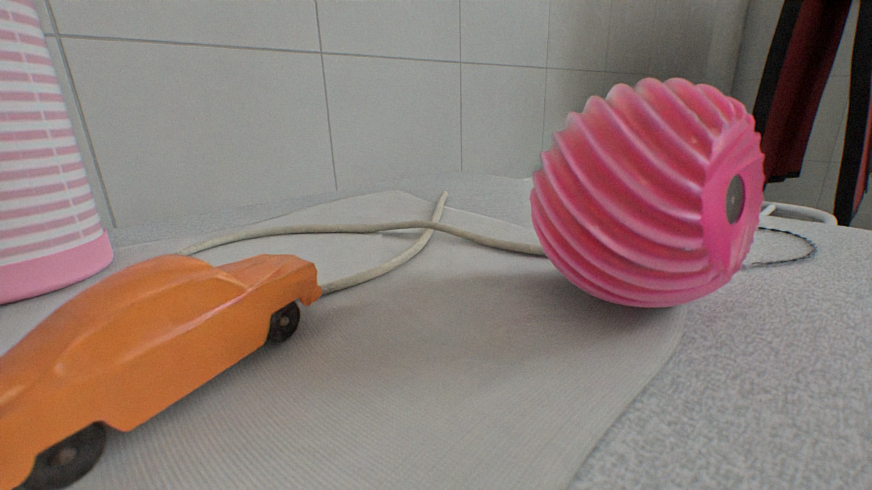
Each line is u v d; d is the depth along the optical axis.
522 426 0.098
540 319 0.146
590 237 0.126
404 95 0.498
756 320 0.143
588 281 0.140
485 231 0.245
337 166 0.458
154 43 0.325
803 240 0.221
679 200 0.112
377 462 0.089
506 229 0.248
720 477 0.085
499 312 0.152
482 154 0.617
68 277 0.176
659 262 0.118
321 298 0.165
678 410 0.103
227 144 0.377
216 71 0.359
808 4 0.700
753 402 0.105
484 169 0.627
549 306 0.155
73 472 0.085
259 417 0.103
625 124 0.119
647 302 0.138
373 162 0.489
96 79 0.307
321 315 0.152
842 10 0.953
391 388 0.112
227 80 0.366
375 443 0.094
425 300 0.162
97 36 0.302
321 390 0.112
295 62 0.402
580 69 0.744
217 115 0.367
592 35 0.746
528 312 0.151
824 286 0.168
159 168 0.346
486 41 0.570
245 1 0.362
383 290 0.171
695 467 0.087
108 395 0.087
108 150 0.321
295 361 0.125
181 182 0.359
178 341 0.099
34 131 0.163
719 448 0.092
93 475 0.088
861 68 0.648
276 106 0.399
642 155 0.113
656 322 0.141
